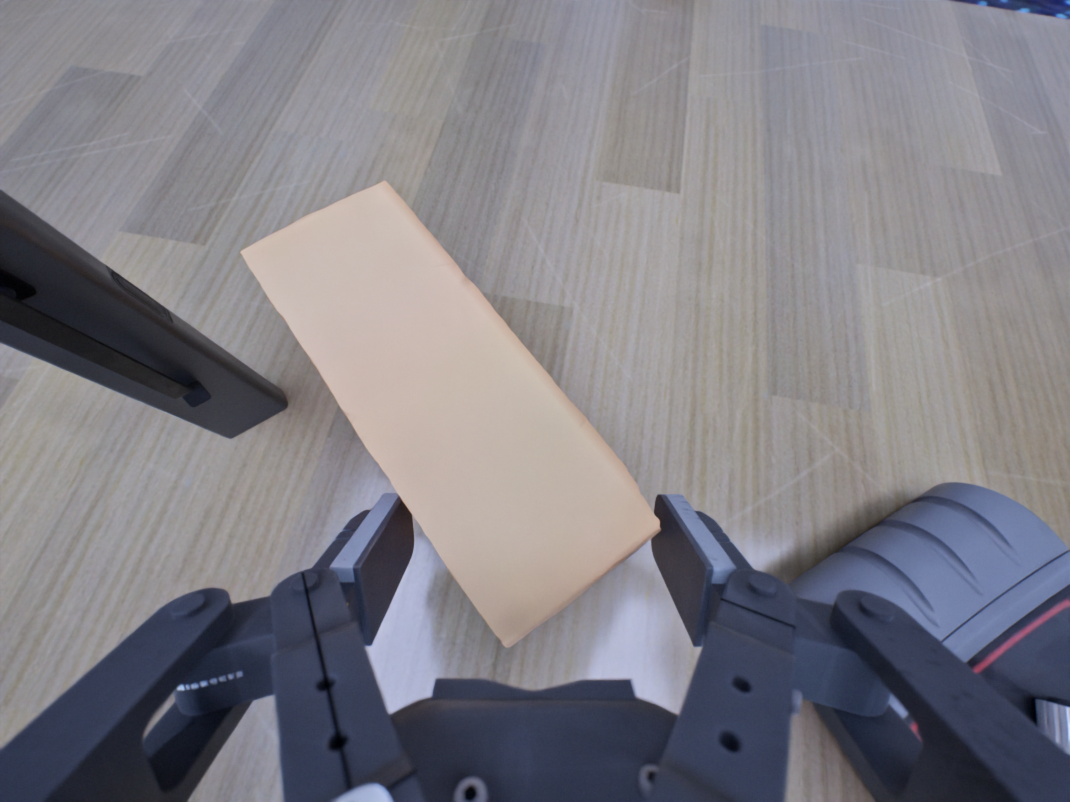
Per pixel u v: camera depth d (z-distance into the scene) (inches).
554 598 4.02
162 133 11.05
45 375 8.61
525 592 4.00
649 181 10.93
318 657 2.33
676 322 9.47
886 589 6.26
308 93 11.72
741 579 3.27
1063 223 10.86
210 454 8.14
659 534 4.75
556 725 2.20
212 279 9.52
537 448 4.44
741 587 3.18
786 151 11.46
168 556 7.49
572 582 4.07
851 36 13.37
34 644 6.95
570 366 9.01
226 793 6.36
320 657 2.32
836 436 8.64
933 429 8.75
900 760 2.69
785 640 2.70
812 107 12.12
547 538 4.16
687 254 10.14
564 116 11.68
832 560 6.97
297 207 10.31
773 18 13.57
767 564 7.73
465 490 4.25
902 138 11.79
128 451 8.12
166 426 8.31
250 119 11.31
